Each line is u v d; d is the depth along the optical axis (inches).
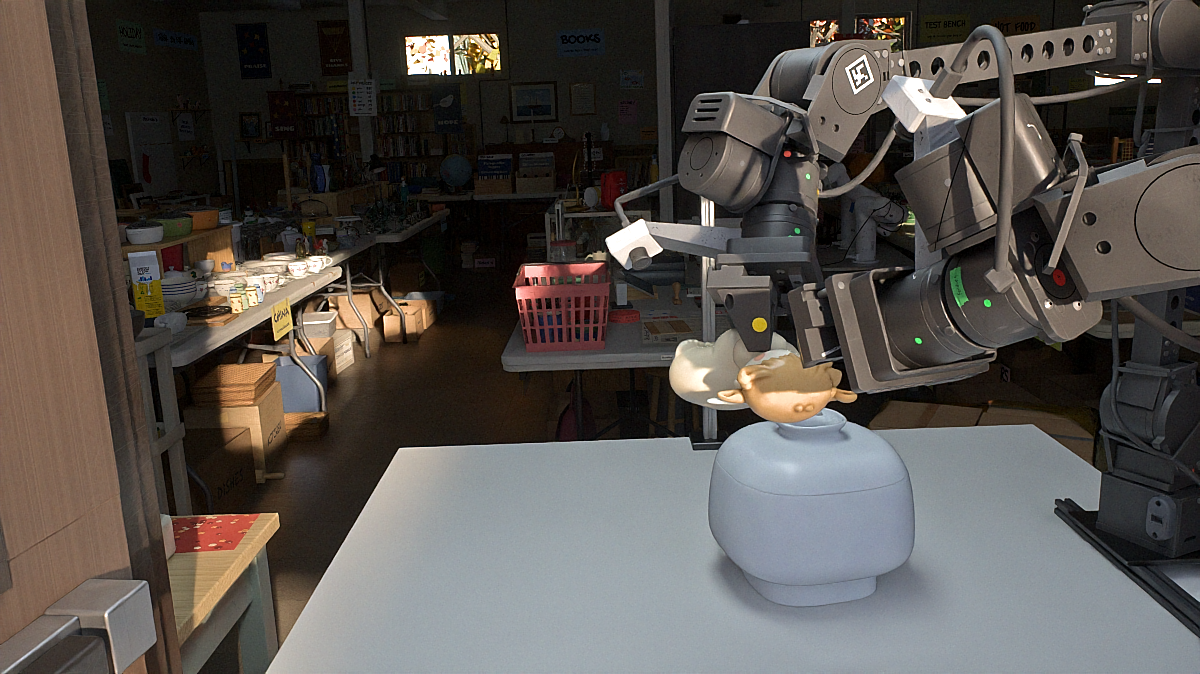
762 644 38.32
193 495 138.92
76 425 33.62
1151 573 41.11
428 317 278.30
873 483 39.34
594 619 40.72
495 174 370.30
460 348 250.02
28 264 31.41
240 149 466.88
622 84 457.42
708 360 29.29
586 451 61.28
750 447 41.35
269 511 147.86
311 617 41.78
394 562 46.74
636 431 178.85
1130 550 42.74
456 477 57.64
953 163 19.93
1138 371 41.30
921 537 47.28
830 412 42.97
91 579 33.98
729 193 29.18
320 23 452.98
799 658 37.24
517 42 454.14
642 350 113.19
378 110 451.15
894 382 22.83
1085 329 19.94
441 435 180.81
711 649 38.10
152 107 405.66
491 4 450.60
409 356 243.47
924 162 20.20
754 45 178.03
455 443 175.99
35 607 31.64
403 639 39.71
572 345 114.12
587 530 49.53
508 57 454.82
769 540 39.31
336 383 220.40
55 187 32.66
